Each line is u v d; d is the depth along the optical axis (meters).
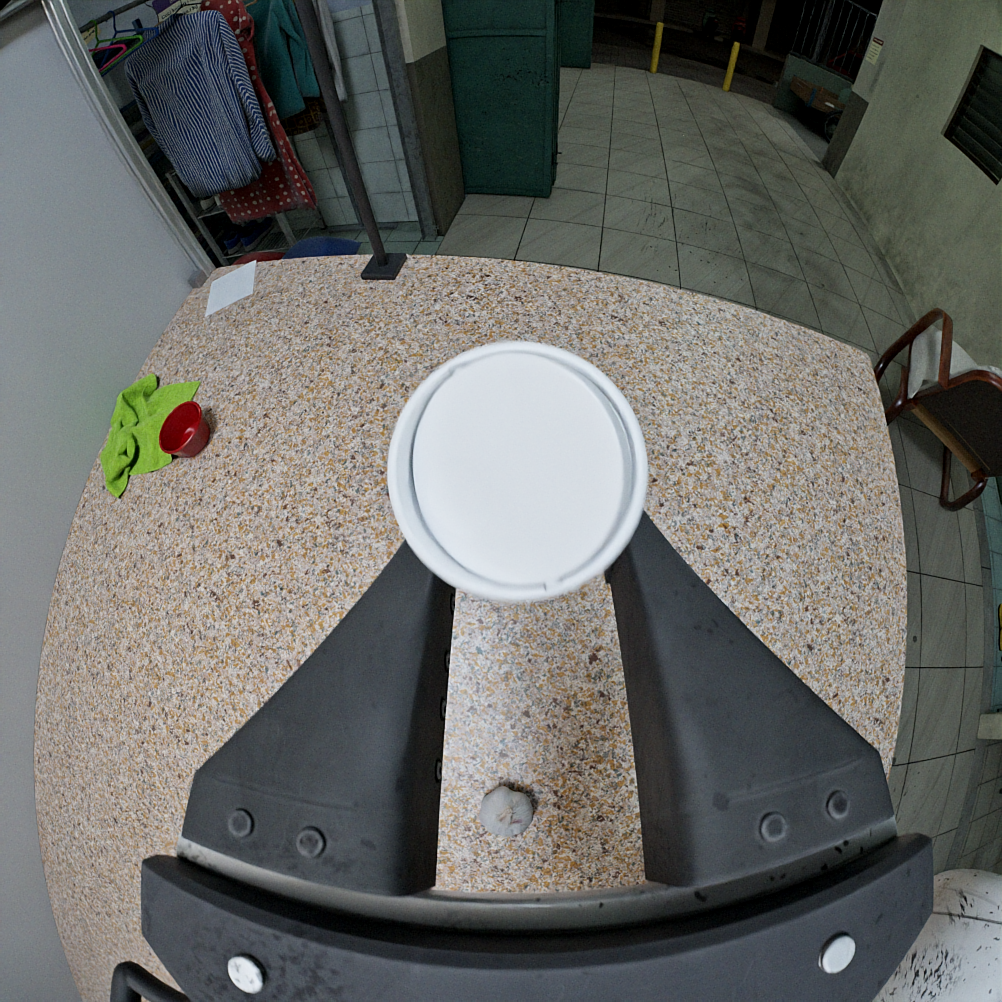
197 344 0.572
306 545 0.447
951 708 1.010
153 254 0.502
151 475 0.490
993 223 0.812
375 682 0.062
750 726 0.052
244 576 0.437
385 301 0.566
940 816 0.843
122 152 0.317
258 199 1.171
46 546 0.419
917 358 1.139
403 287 0.575
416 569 0.080
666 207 1.942
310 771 0.050
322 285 0.591
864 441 0.469
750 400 0.491
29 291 0.283
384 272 0.574
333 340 0.546
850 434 0.473
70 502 0.466
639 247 1.799
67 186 0.259
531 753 0.371
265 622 0.419
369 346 0.537
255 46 0.612
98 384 0.481
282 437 0.496
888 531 0.425
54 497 0.429
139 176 0.372
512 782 0.362
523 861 0.332
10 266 0.229
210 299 0.611
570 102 2.628
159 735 0.371
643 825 0.061
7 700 0.305
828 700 0.365
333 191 1.741
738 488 0.452
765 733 0.051
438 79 1.185
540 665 0.399
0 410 0.294
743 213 1.957
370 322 0.553
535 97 1.373
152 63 0.427
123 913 0.257
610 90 2.819
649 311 0.543
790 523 0.435
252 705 0.388
